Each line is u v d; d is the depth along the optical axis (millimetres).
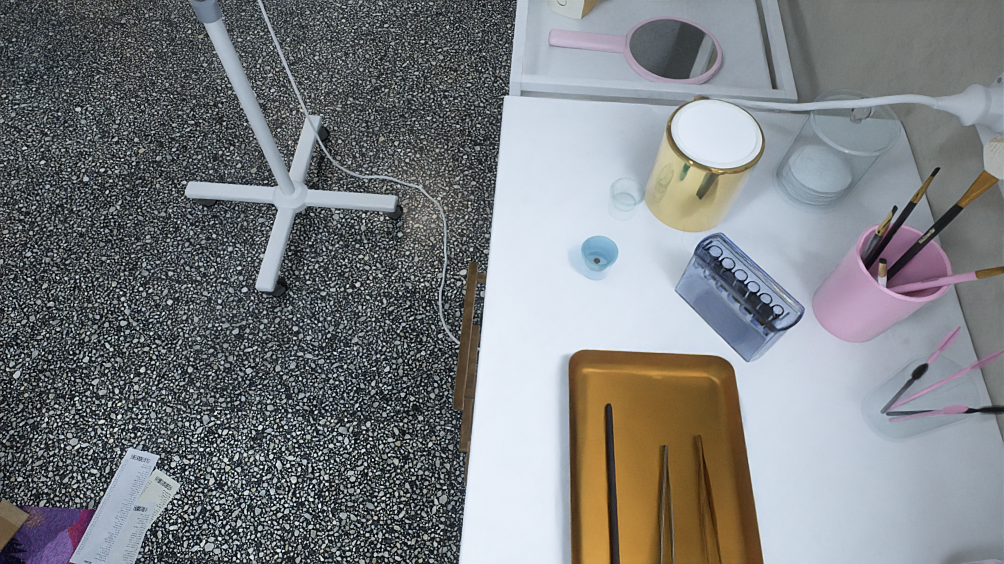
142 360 1436
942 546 452
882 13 709
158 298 1513
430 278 1542
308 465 1322
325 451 1336
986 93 460
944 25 601
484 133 1770
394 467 1320
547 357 523
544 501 467
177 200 1655
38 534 1254
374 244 1589
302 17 2005
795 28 940
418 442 1346
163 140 1755
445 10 2023
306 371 1424
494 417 498
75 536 1252
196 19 1999
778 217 592
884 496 469
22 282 1534
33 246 1584
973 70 557
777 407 502
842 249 575
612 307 545
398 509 1279
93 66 1896
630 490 469
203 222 1621
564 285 556
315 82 1865
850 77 769
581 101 663
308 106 1818
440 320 1486
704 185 523
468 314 648
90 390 1401
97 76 1875
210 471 1315
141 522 1265
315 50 1932
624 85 758
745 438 490
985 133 496
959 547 452
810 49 885
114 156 1726
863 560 448
